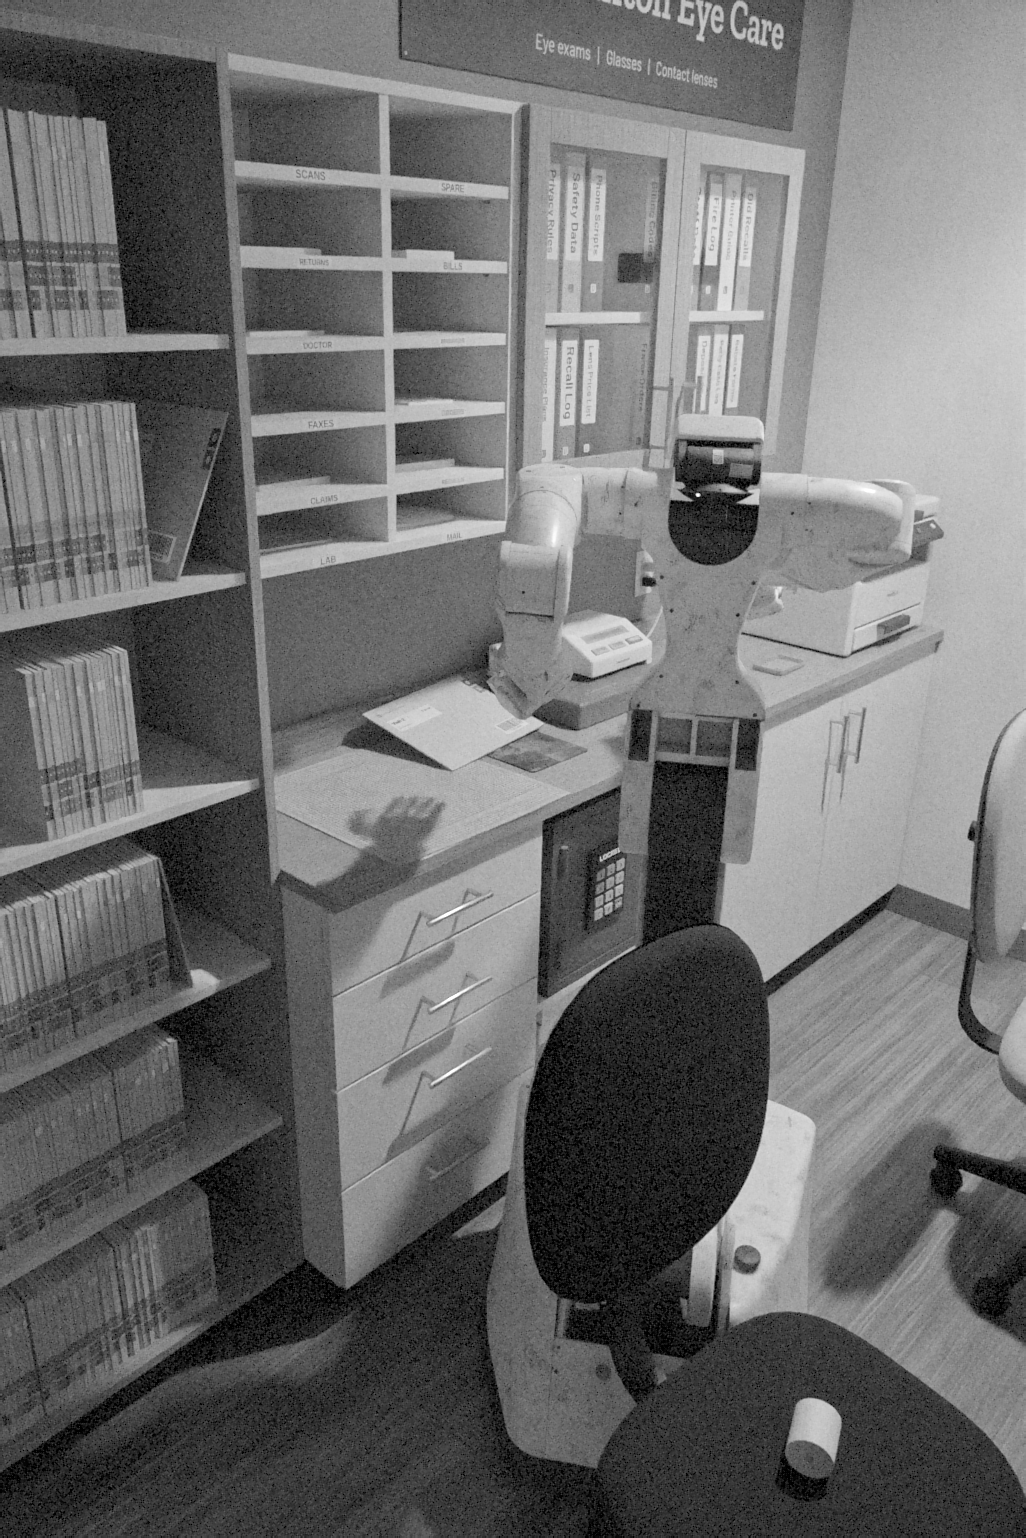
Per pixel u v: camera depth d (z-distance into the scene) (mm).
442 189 1778
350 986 1891
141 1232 1905
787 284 2483
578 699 2466
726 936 1441
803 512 1604
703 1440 1423
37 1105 1699
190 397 1659
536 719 2464
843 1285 2256
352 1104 1975
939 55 2870
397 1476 1880
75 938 1658
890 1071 2872
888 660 3029
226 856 1939
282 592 2172
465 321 2014
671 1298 1717
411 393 2112
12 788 1624
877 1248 2344
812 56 2910
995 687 3195
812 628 3002
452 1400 2009
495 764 2285
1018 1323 2181
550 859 2241
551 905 2277
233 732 1820
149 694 1971
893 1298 2229
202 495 1611
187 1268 1998
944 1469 1392
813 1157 2104
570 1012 1300
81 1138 1760
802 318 3200
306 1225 2137
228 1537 1784
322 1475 1879
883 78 2973
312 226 1817
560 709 2478
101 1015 1725
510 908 2151
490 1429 1960
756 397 2605
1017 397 2958
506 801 2119
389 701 2427
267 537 1890
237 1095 2093
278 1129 2072
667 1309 1726
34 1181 1719
